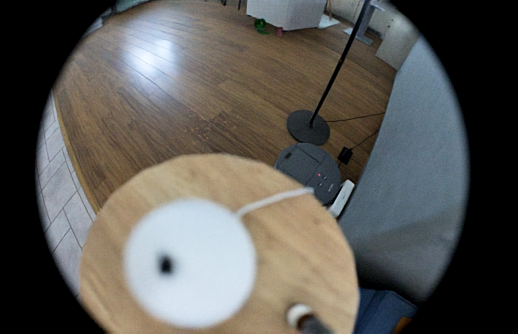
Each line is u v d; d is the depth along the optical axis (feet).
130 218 0.751
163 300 0.299
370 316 1.050
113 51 4.617
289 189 0.891
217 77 3.947
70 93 3.599
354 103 4.014
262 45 4.877
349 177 3.042
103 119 3.193
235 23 5.674
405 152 1.629
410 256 0.979
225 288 0.351
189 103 3.502
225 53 4.492
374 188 1.933
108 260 0.645
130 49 4.609
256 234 0.781
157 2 7.819
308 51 5.002
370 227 1.460
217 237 0.393
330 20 7.337
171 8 6.813
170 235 0.356
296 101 3.779
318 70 4.502
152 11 6.747
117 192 0.798
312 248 0.770
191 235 0.369
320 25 6.570
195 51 4.488
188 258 0.334
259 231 0.788
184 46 4.626
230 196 0.850
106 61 4.308
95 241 0.671
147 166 2.806
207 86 3.776
